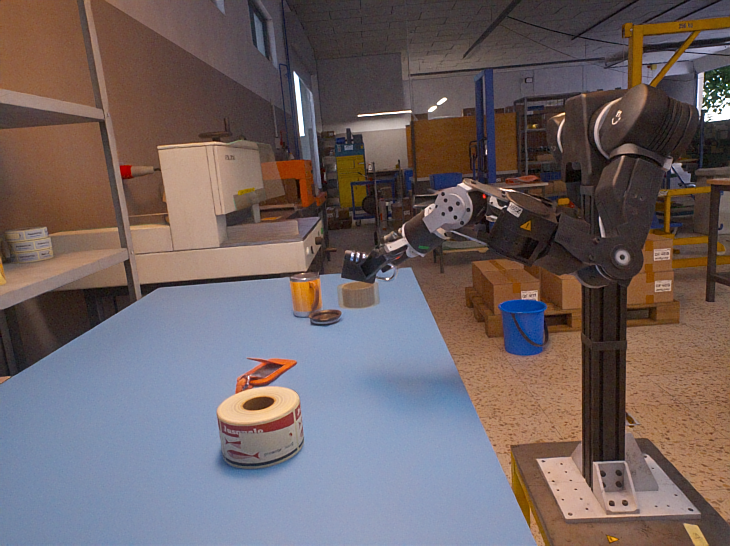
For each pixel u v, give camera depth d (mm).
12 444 760
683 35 15988
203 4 4297
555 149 1084
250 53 5998
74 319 2128
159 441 732
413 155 6795
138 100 2900
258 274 1840
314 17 10691
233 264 1832
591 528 964
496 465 611
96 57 1552
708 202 6118
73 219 2178
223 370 975
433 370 896
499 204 1186
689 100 20593
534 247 729
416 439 681
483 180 6710
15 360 1759
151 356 1085
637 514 976
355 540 509
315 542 511
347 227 9621
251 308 1400
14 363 1753
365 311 1283
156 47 3222
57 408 870
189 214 1797
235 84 5162
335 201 13946
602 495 993
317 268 5241
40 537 553
